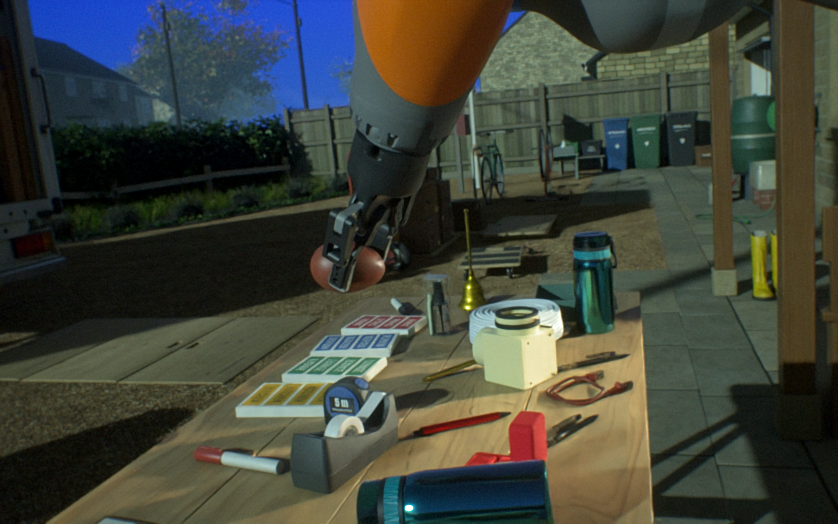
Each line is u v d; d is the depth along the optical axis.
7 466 2.876
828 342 2.485
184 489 0.887
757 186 7.711
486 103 15.667
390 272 6.130
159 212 12.917
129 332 4.796
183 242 9.278
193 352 4.194
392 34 0.585
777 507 2.107
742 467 2.355
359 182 0.694
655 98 14.808
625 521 0.734
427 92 0.617
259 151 16.273
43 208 5.574
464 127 12.268
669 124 13.886
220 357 4.048
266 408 1.094
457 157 12.522
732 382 3.075
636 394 1.059
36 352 4.498
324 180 16.744
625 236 6.864
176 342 4.454
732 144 8.571
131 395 3.594
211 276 6.680
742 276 4.905
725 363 3.305
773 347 3.459
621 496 0.783
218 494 0.867
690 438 2.593
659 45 0.644
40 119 5.590
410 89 0.614
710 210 8.037
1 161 5.451
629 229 7.246
